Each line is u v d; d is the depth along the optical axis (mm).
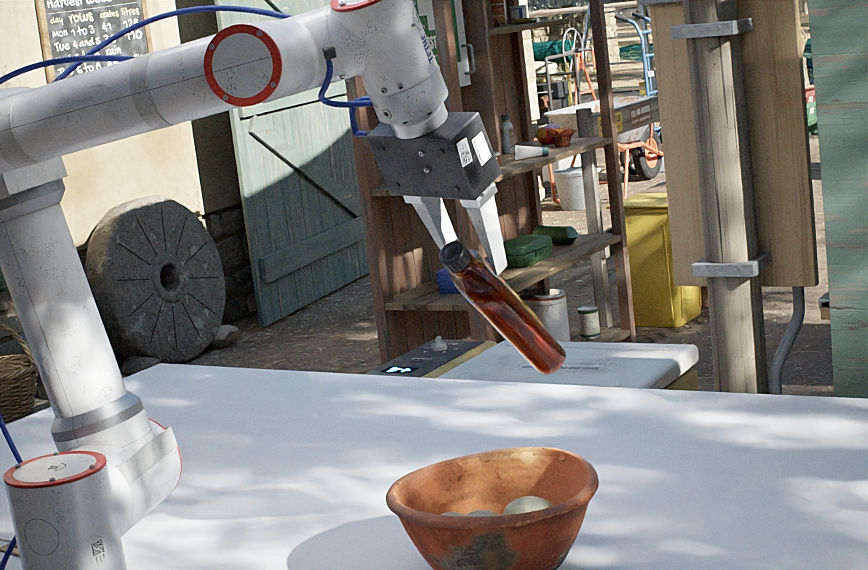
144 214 5961
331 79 1431
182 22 6449
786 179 2333
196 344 6114
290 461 2178
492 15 4919
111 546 1513
